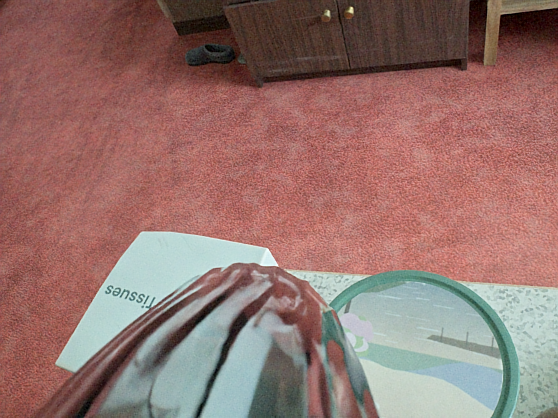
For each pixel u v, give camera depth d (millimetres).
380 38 1514
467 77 1544
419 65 1622
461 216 1259
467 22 1402
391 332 302
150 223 1592
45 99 2297
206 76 1998
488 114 1430
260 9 1522
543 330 348
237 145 1688
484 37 1629
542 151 1300
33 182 1930
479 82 1516
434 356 286
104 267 1539
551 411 280
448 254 1208
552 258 1124
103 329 312
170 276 321
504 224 1210
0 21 3070
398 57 1559
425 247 1239
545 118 1360
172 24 2351
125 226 1620
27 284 1600
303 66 1679
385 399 281
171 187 1664
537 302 361
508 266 1144
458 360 281
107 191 1756
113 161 1851
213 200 1566
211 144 1734
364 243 1300
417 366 286
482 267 1162
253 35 1614
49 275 1594
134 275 331
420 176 1373
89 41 2517
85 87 2248
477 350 281
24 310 1536
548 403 321
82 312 1458
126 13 2579
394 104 1573
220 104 1856
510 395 261
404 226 1294
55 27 2754
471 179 1316
